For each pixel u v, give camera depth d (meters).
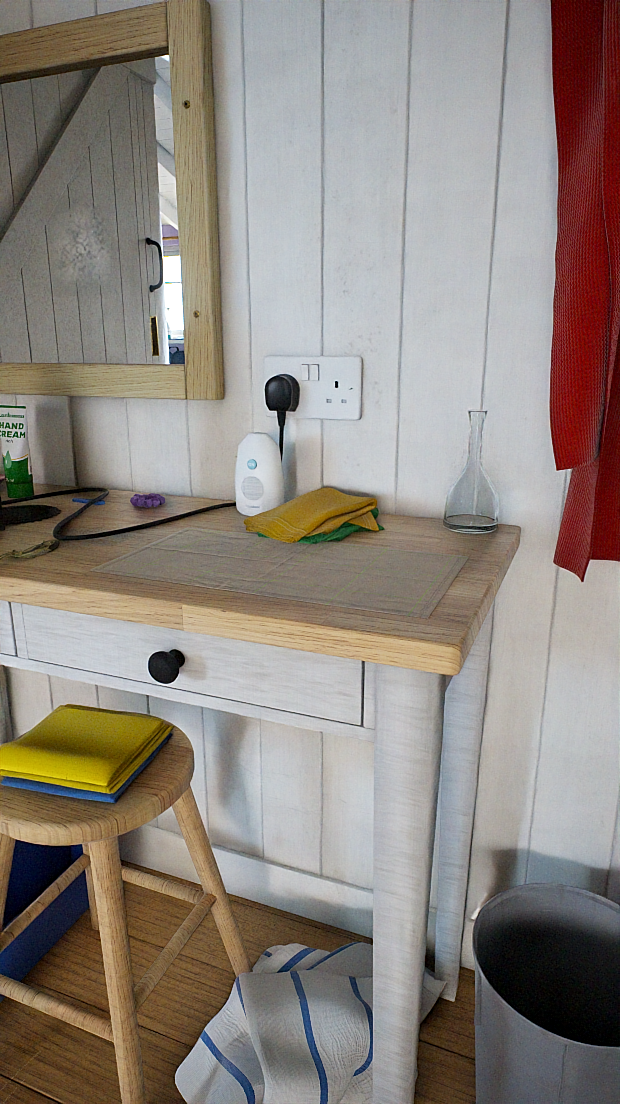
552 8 0.715
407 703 0.625
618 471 0.874
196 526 0.937
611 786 0.999
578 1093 0.784
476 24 0.816
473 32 0.819
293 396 0.998
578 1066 0.770
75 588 0.705
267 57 0.912
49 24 1.012
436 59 0.841
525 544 0.954
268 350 1.018
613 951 0.950
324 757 1.171
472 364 0.917
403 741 0.637
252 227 0.979
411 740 0.634
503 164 0.844
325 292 0.965
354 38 0.868
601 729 0.983
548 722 1.008
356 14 0.861
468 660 0.937
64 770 0.859
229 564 0.774
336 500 0.960
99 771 0.857
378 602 0.660
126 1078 0.876
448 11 0.823
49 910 1.178
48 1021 1.079
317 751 1.173
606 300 0.732
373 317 0.950
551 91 0.807
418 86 0.855
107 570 0.755
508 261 0.870
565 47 0.728
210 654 0.710
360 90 0.881
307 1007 0.971
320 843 1.224
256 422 1.055
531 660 0.994
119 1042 0.872
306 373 0.994
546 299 0.865
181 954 1.198
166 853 1.359
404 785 0.649
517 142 0.832
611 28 0.684
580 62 0.729
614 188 0.700
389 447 0.989
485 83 0.828
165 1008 1.099
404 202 0.898
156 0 0.946
